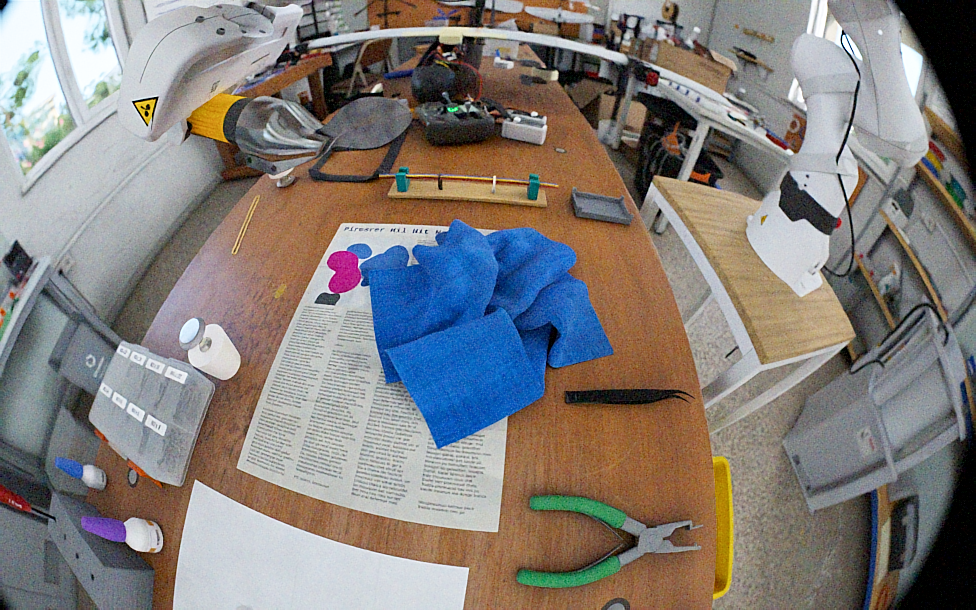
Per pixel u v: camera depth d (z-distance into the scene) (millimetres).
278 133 161
